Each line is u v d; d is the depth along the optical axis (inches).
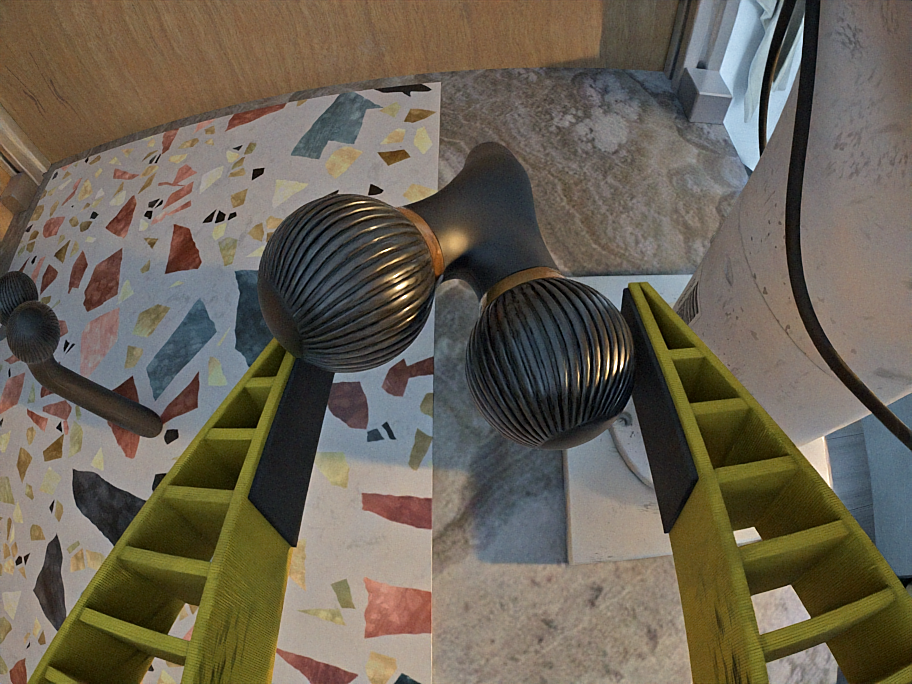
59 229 15.83
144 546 2.32
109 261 14.51
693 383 3.01
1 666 8.26
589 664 8.63
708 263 6.32
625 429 9.89
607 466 9.98
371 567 9.89
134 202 15.62
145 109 16.83
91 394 8.81
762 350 5.07
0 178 15.97
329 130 15.74
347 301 2.60
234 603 2.11
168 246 14.36
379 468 10.83
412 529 10.19
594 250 12.85
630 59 15.73
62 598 9.59
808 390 4.72
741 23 28.05
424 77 16.71
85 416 12.03
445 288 12.75
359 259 2.60
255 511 2.53
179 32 13.71
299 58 15.77
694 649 2.04
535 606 9.34
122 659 2.05
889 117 2.61
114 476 11.17
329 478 10.81
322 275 2.56
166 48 14.23
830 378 4.30
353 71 16.57
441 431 11.19
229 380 12.09
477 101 15.82
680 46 14.28
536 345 2.75
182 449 11.38
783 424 5.63
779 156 4.03
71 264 14.79
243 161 15.62
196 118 17.51
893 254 3.05
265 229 14.11
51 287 14.48
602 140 14.58
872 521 33.15
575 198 13.64
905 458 22.74
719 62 13.69
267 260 2.72
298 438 3.17
